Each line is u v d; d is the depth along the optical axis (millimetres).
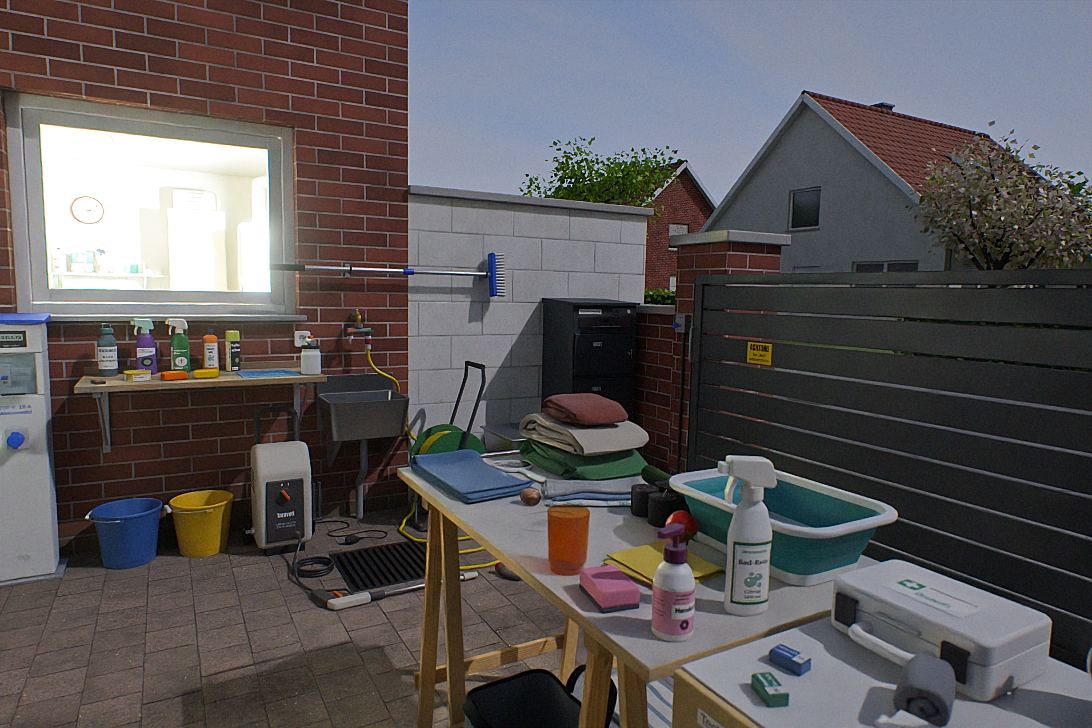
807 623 1050
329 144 3532
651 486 1529
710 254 3617
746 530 1032
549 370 4213
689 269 3765
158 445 3285
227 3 3239
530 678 1700
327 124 3517
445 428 3795
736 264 3546
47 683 2146
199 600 2729
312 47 3444
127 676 2193
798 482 1396
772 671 859
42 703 2043
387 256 3741
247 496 3509
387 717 2011
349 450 3747
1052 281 2142
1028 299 2216
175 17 3141
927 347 2515
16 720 1962
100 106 3117
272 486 3142
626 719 1032
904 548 2621
